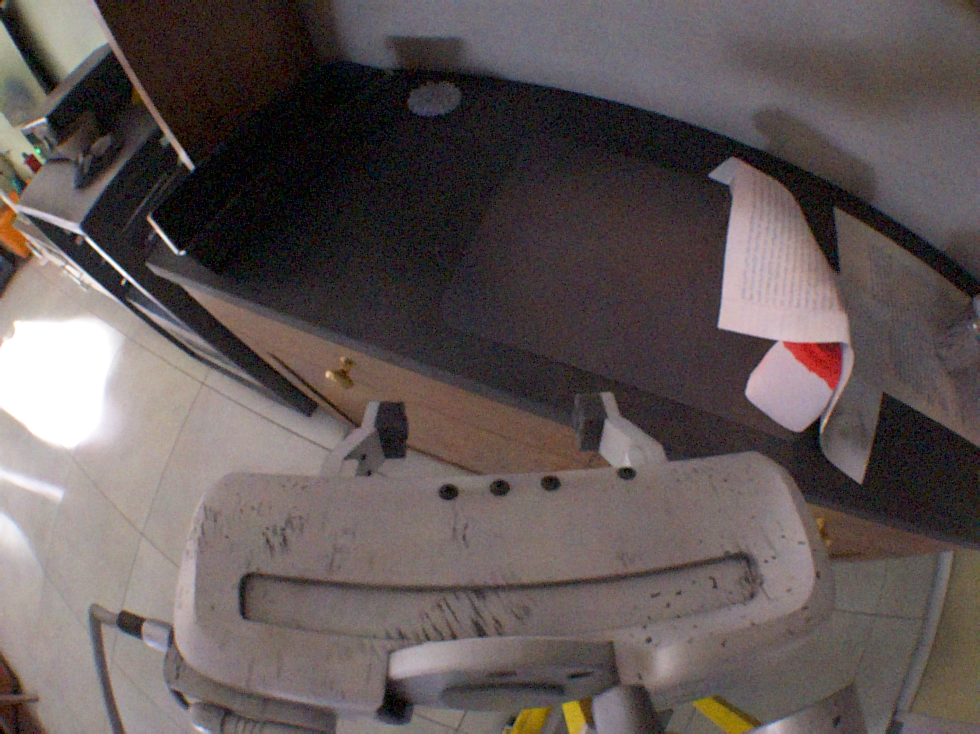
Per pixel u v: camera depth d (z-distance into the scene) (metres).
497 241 0.406
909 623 0.821
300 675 0.081
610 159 0.445
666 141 0.461
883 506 0.285
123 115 0.506
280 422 1.250
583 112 0.485
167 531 1.119
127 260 0.497
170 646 0.089
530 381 0.355
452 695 0.086
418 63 0.536
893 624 0.838
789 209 0.299
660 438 0.331
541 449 0.539
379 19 0.472
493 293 0.384
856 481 0.298
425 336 0.375
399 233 0.421
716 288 0.376
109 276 0.849
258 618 0.094
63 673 0.831
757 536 0.108
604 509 0.121
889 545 0.398
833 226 0.407
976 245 0.334
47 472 1.201
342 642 0.089
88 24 0.475
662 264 0.388
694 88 0.426
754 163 0.446
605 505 0.122
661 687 0.074
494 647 0.078
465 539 0.115
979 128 0.210
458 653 0.078
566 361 0.357
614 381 0.351
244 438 1.235
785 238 0.291
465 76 0.531
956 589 0.720
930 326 0.350
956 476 0.279
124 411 1.294
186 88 0.372
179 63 0.341
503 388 0.354
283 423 1.248
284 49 0.488
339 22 0.486
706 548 0.107
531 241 0.404
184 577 0.098
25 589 0.968
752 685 0.863
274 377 0.981
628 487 0.127
